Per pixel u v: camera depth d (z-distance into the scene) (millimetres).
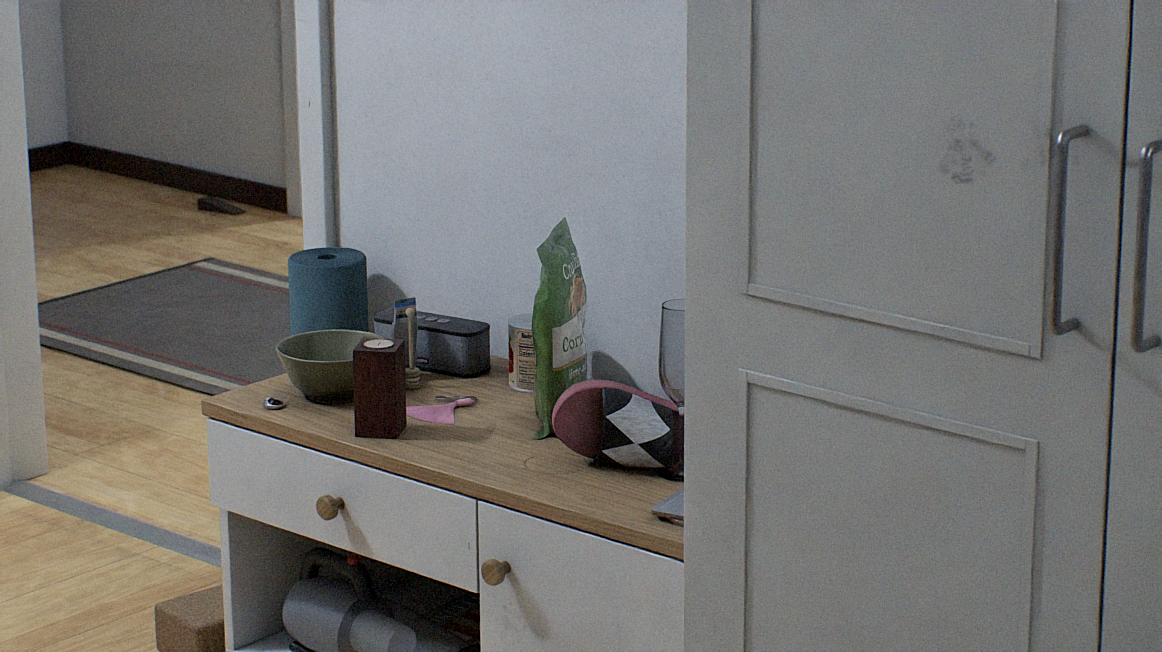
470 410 3642
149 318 5836
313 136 4029
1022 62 2507
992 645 2672
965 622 2688
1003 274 2570
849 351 2710
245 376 5442
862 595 2766
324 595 3725
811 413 2758
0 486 4823
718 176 2771
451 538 3430
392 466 3471
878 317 2673
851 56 2631
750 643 2879
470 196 3872
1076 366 2539
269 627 3842
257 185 6764
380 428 3530
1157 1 2402
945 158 2585
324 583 3748
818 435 2759
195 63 6839
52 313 5877
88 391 5371
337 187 4049
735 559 2868
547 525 3313
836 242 2691
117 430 5143
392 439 3531
